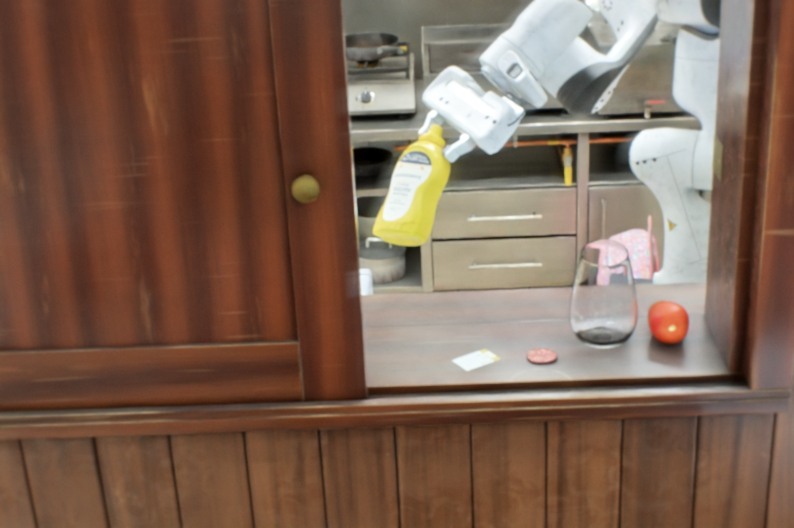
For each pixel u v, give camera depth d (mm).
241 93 1331
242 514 1581
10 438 1481
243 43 1309
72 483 1564
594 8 4151
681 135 2374
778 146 1326
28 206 1386
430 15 4486
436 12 4481
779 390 1448
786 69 1291
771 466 1547
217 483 1562
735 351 1476
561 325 1619
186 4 1293
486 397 1461
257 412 1464
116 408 1476
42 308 1437
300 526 1588
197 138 1352
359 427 1472
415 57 4549
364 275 1936
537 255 4185
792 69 1291
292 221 1383
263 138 1352
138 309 1437
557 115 4058
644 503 1570
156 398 1477
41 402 1481
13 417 1470
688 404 1455
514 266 4154
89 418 1469
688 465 1546
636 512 1575
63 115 1342
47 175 1371
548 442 1535
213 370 1461
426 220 1882
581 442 1534
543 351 1550
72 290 1428
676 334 1530
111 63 1319
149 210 1387
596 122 3982
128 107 1338
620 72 2004
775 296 1398
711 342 1559
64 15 1298
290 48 1304
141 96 1333
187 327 1446
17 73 1324
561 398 1454
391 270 4262
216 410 1464
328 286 1415
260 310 1436
